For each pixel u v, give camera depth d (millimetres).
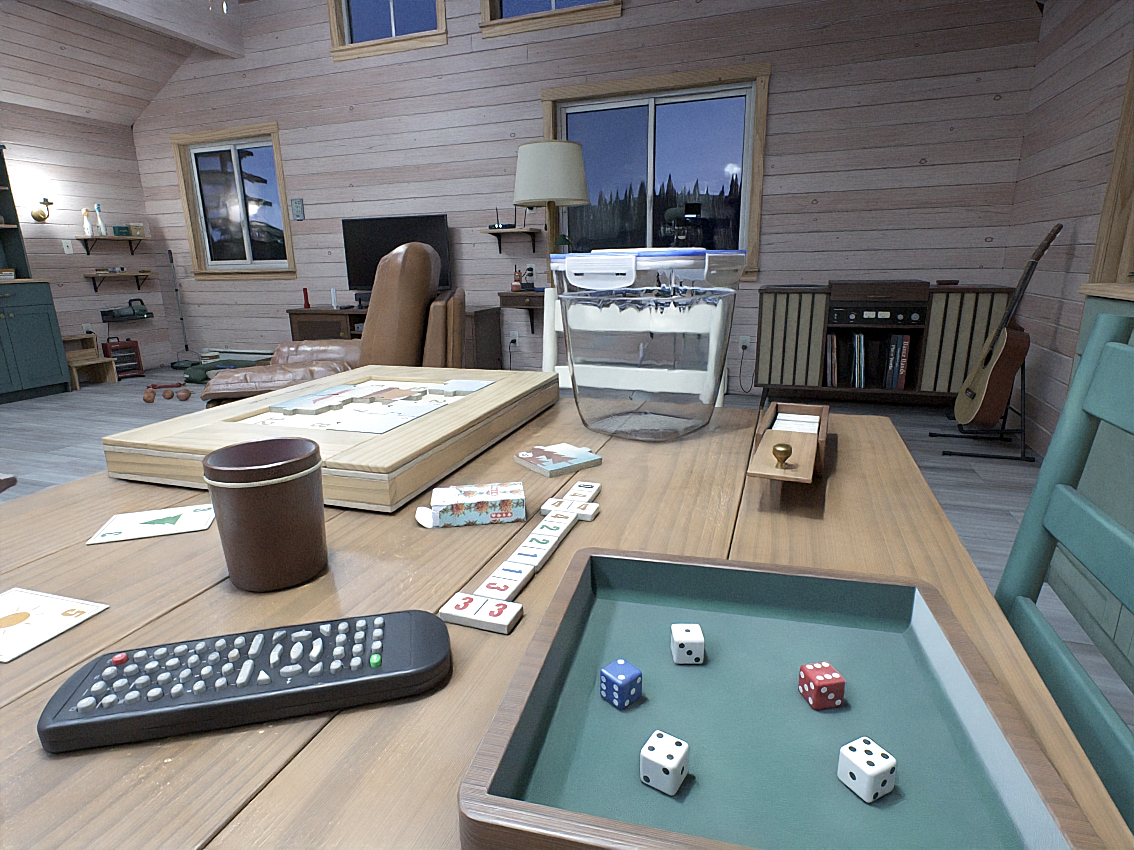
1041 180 3188
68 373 4958
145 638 378
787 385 3843
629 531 512
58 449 3421
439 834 245
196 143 5549
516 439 781
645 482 622
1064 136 2948
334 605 410
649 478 633
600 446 745
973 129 3569
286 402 797
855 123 3760
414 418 702
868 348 4013
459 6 4410
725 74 3921
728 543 487
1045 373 2963
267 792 266
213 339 6013
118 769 280
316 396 829
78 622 394
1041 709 304
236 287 5753
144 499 606
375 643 335
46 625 391
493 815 211
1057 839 203
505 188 4623
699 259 673
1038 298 3114
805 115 3840
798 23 3735
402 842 242
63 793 268
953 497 2485
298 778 273
